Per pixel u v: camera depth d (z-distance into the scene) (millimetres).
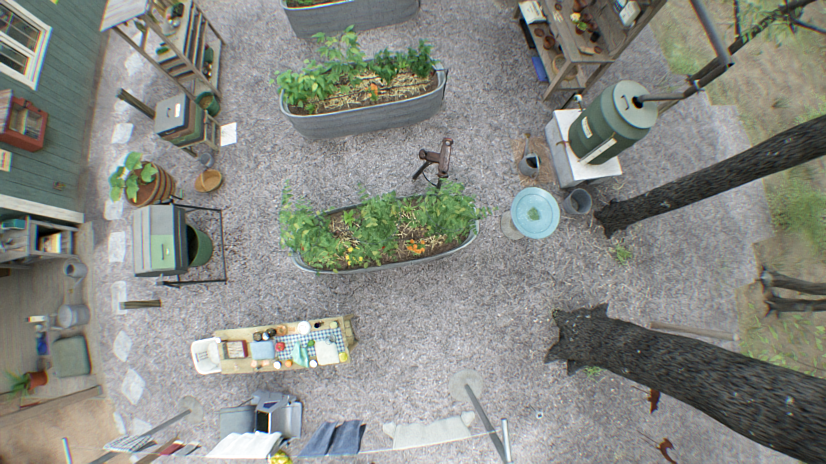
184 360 3464
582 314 3390
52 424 3275
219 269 3622
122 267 3621
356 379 3456
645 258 3625
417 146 3814
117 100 3983
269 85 3951
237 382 3437
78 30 3533
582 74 3656
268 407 3007
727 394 1299
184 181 3777
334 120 3406
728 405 1277
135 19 4220
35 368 3391
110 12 2210
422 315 3553
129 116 3935
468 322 3540
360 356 3492
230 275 3612
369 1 3537
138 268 2607
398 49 4010
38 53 2925
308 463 3305
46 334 3467
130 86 4013
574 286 3586
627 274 3599
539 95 3917
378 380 3455
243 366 2740
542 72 3936
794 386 1001
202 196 3747
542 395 3415
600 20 3013
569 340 3266
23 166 2777
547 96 3800
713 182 1992
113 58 4109
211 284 3597
